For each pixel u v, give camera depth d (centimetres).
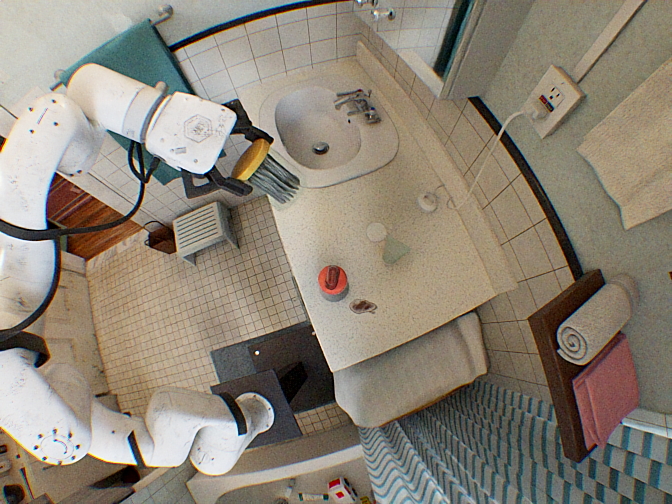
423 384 82.6
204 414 34.4
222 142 30.7
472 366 82.0
